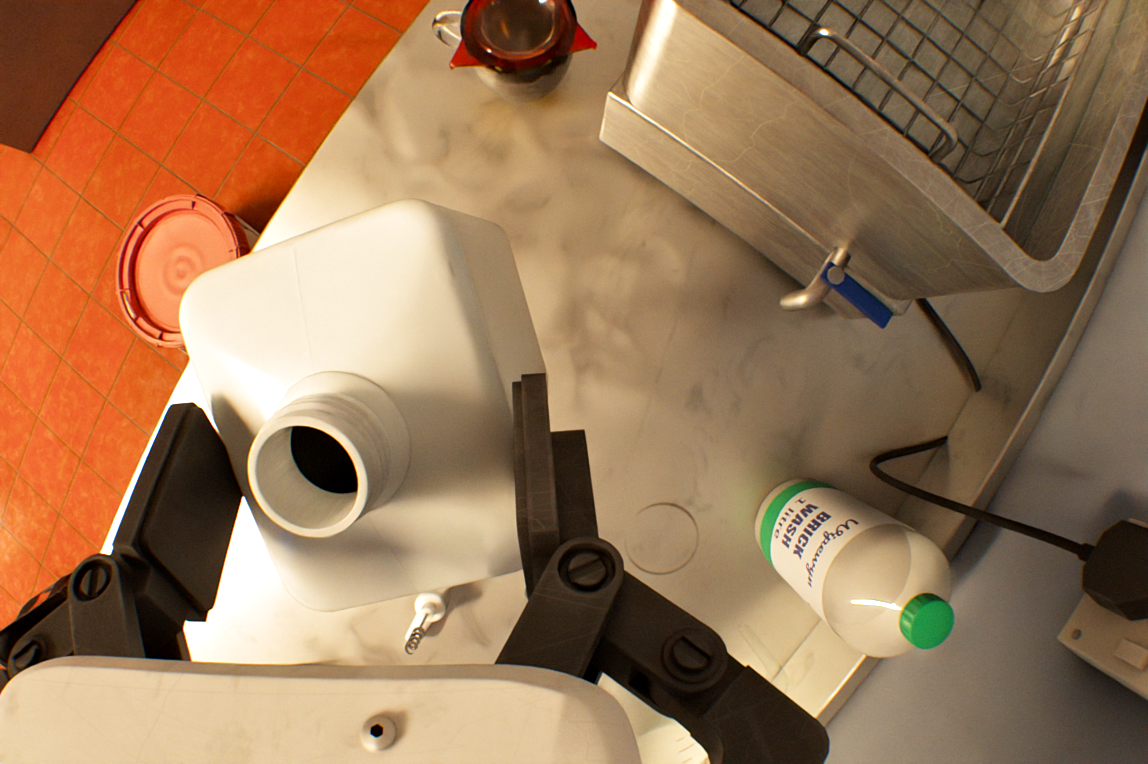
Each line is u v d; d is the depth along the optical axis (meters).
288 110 1.362
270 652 0.550
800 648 0.553
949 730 0.357
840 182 0.311
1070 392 0.432
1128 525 0.262
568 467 0.121
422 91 0.507
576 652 0.089
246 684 0.071
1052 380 0.449
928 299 0.531
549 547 0.106
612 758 0.067
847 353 0.534
